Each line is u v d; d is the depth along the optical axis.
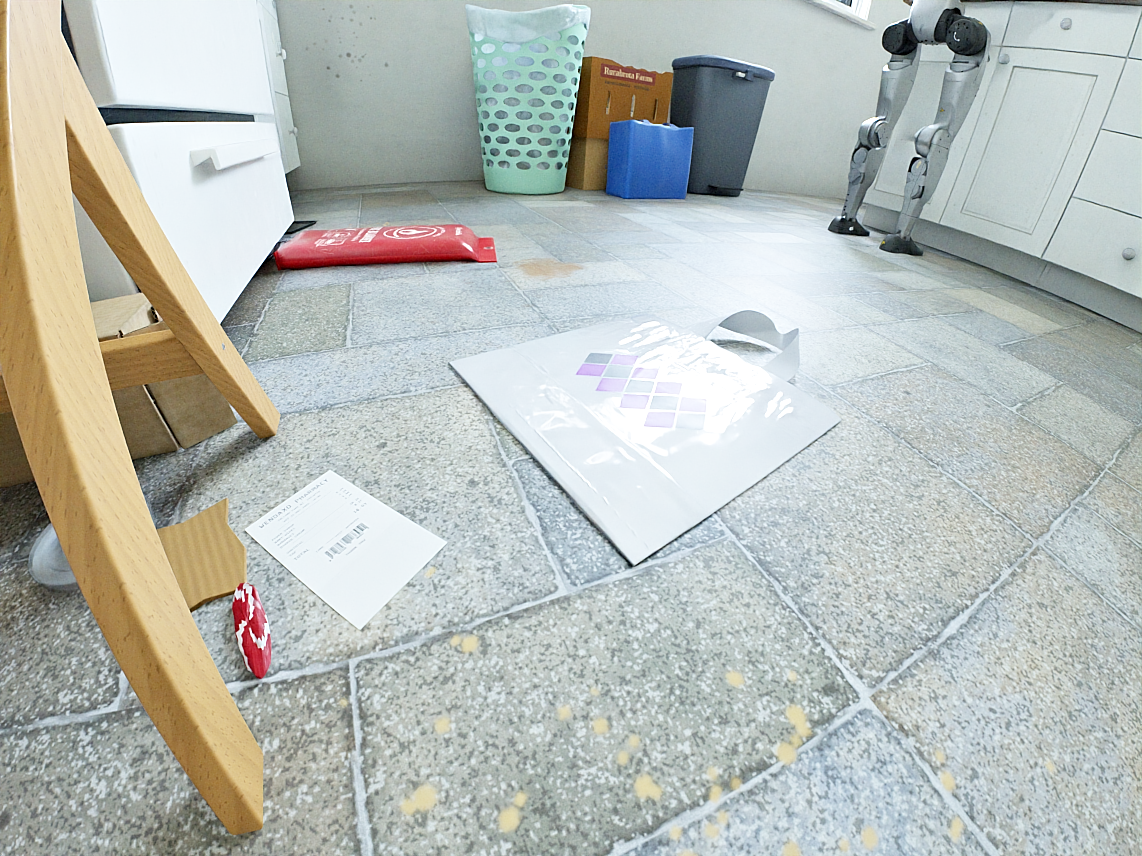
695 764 0.176
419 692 0.197
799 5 1.891
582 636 0.228
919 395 0.474
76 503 0.102
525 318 0.577
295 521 0.276
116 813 0.129
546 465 0.335
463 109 1.704
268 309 0.574
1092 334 0.808
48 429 0.096
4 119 0.077
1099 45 0.759
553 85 1.321
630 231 1.087
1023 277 1.199
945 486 0.340
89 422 0.110
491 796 0.162
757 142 2.308
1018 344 0.669
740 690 0.205
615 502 0.304
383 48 1.458
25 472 0.267
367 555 0.260
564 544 0.279
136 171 0.295
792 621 0.237
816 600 0.249
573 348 0.497
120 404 0.281
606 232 1.057
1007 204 1.132
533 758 0.176
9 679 0.159
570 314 0.597
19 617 0.187
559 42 1.238
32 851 0.106
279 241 0.744
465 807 0.158
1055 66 0.880
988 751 0.169
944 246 1.428
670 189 1.663
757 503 0.317
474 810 0.157
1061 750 0.162
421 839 0.146
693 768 0.174
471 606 0.238
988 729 0.178
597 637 0.228
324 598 0.233
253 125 0.659
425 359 0.471
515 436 0.364
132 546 0.120
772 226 1.363
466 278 0.705
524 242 0.925
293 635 0.213
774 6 1.859
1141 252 0.826
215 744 0.131
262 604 0.225
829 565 0.271
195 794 0.144
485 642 0.221
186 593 0.219
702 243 1.034
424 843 0.145
